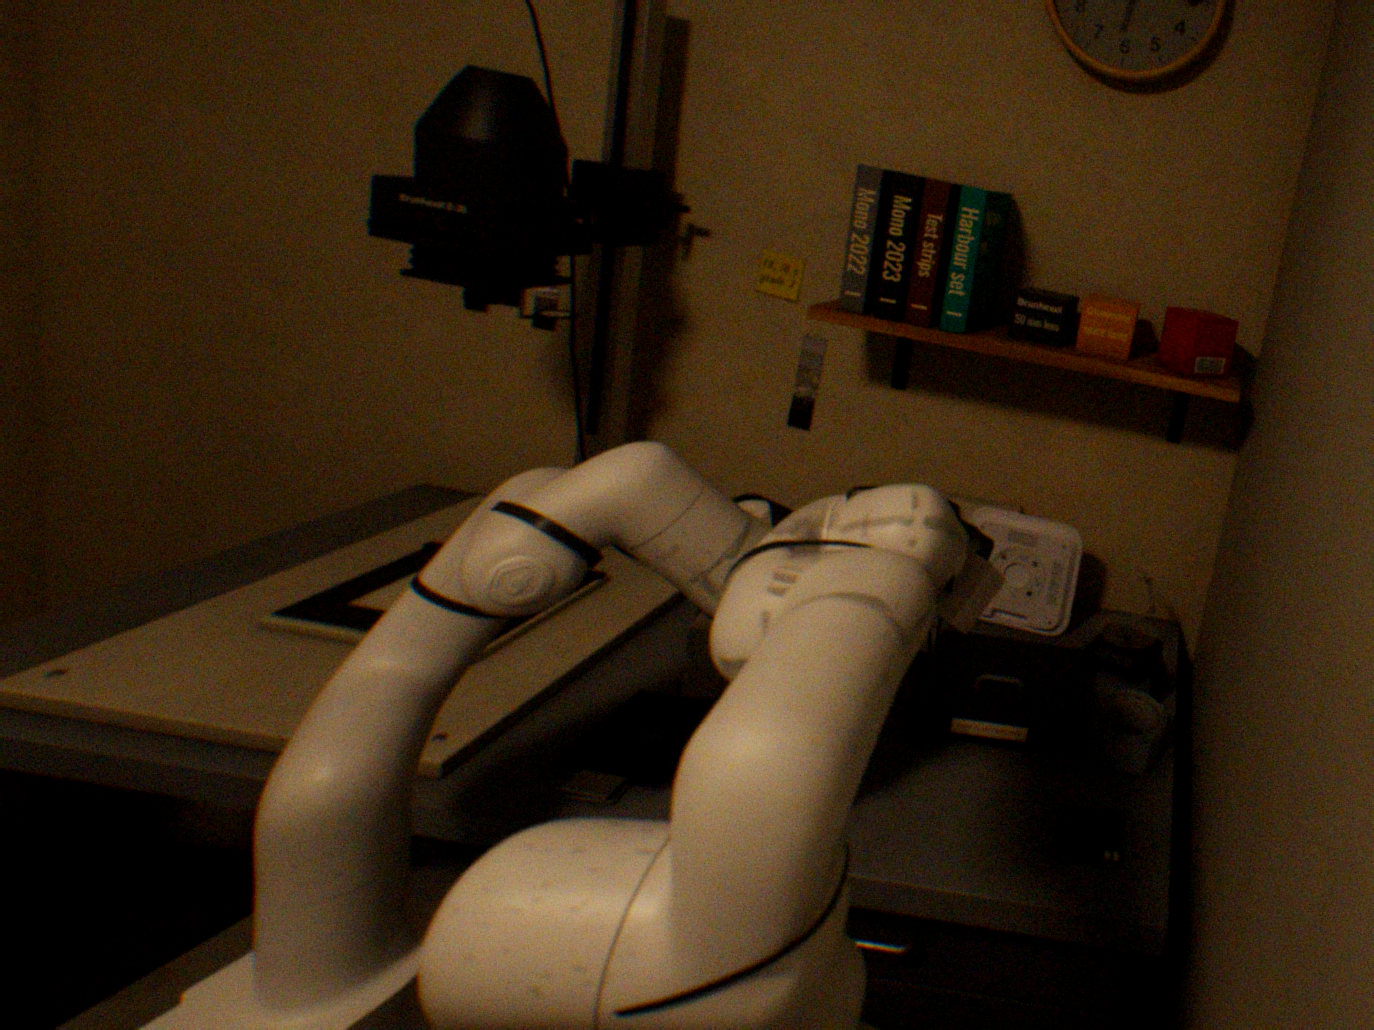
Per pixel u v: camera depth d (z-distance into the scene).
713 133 1.266
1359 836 0.429
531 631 1.005
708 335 1.316
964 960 0.850
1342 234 0.819
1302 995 0.469
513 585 0.574
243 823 1.422
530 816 0.774
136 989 0.619
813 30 1.245
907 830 0.849
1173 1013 0.890
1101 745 1.008
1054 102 1.268
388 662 0.640
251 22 1.229
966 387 1.337
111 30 1.227
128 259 1.280
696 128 1.264
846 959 0.492
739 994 0.329
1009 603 1.262
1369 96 0.823
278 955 0.552
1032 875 0.825
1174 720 1.127
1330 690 0.537
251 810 1.419
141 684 0.808
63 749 0.749
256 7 1.225
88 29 1.226
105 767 0.752
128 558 1.357
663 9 1.161
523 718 0.892
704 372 1.325
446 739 0.818
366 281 1.292
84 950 1.232
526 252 0.948
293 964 0.555
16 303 1.259
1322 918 0.461
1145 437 1.355
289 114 1.250
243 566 1.045
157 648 0.857
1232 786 0.813
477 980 0.315
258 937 0.553
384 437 1.333
